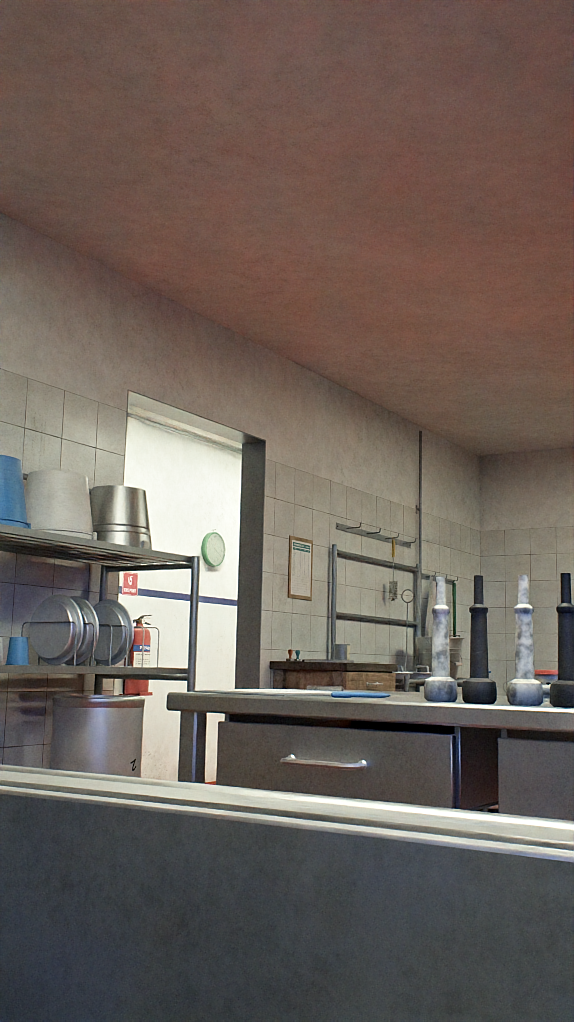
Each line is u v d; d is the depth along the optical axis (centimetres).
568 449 770.3
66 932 41.0
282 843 36.5
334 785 173.6
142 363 455.1
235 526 765.4
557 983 30.9
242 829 37.4
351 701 174.0
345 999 34.4
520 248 410.2
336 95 304.0
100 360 431.4
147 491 679.5
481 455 804.2
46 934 41.6
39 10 268.4
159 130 326.1
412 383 606.2
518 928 31.7
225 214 385.2
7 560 380.2
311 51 282.8
